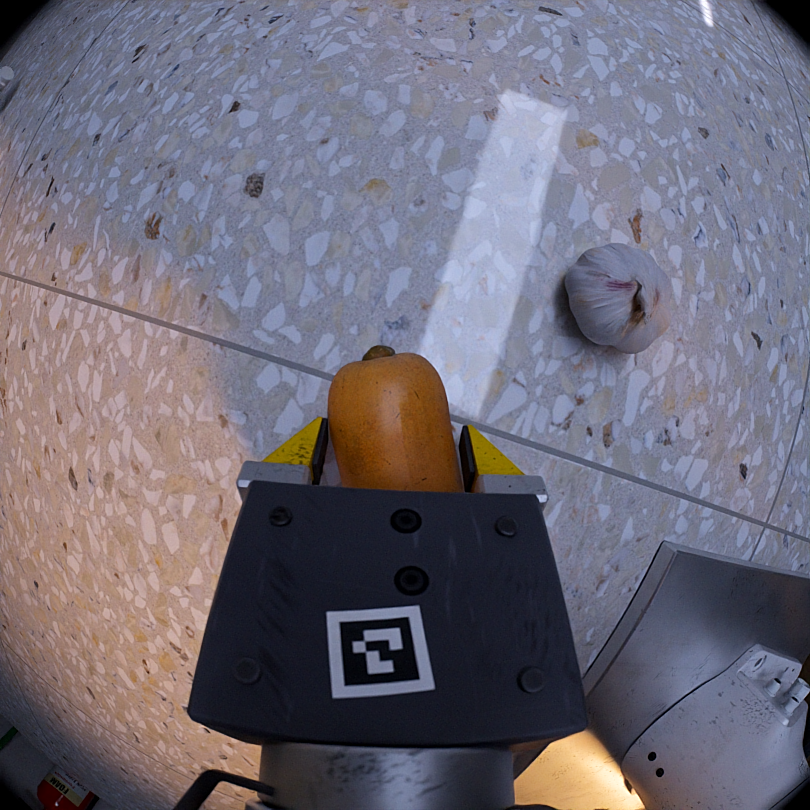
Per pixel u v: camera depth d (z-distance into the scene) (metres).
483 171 0.175
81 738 0.257
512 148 0.173
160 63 0.169
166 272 0.187
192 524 0.203
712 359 0.180
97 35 0.161
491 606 0.085
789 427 0.181
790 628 0.181
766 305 0.173
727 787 0.095
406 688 0.069
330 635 0.077
